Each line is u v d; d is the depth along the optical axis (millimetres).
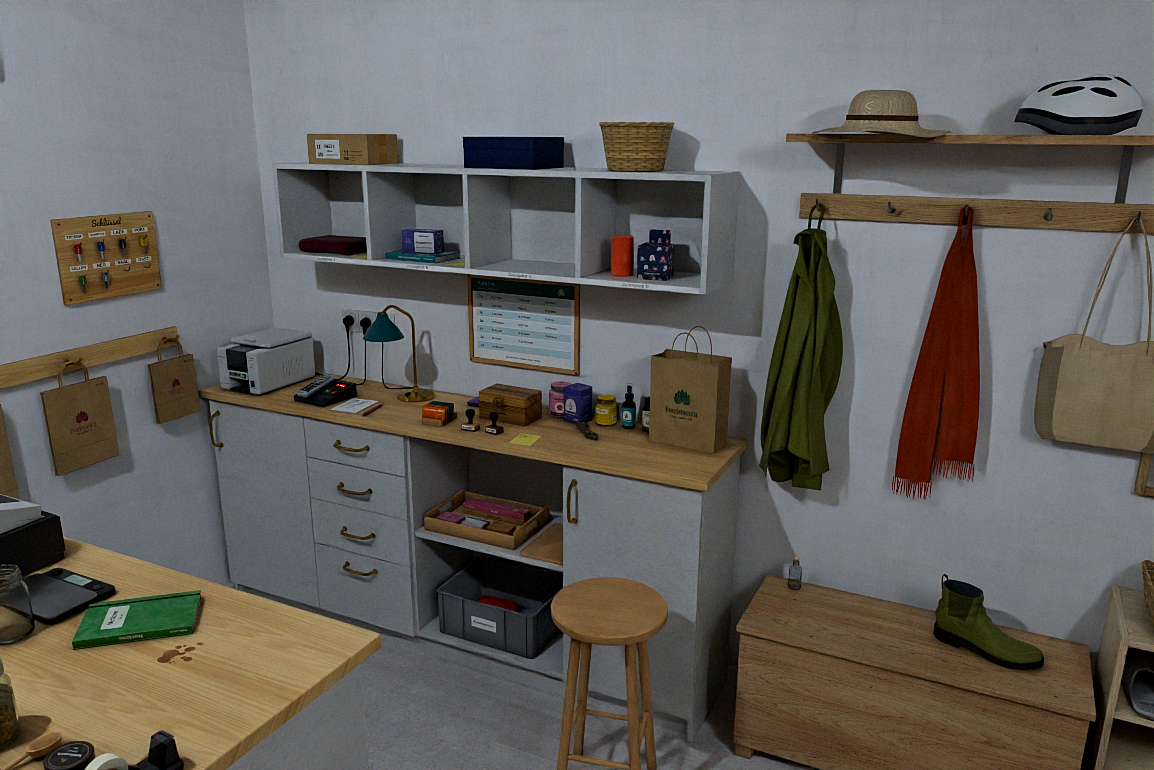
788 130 2539
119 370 3028
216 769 1342
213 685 1519
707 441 2684
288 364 3351
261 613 1746
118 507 3094
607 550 2702
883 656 2421
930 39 2322
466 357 3247
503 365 3183
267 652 1615
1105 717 2250
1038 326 2378
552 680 2995
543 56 2817
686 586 2608
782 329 2542
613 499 2646
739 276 2712
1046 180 2285
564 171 2590
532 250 3000
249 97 3376
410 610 3142
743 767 2659
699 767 2658
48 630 1682
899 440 2575
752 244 2669
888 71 2385
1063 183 2270
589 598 2439
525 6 2802
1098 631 2506
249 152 3411
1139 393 2258
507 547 2941
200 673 1552
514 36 2844
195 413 3341
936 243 2440
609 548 2696
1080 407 2327
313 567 3312
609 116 2769
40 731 1400
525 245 3007
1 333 2655
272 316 3628
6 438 2662
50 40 2673
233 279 3421
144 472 3171
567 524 2744
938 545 2647
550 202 2925
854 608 2665
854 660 2433
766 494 2853
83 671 1556
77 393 2850
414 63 3034
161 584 1855
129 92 2928
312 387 3185
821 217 2490
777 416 2572
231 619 1724
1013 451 2486
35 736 1388
